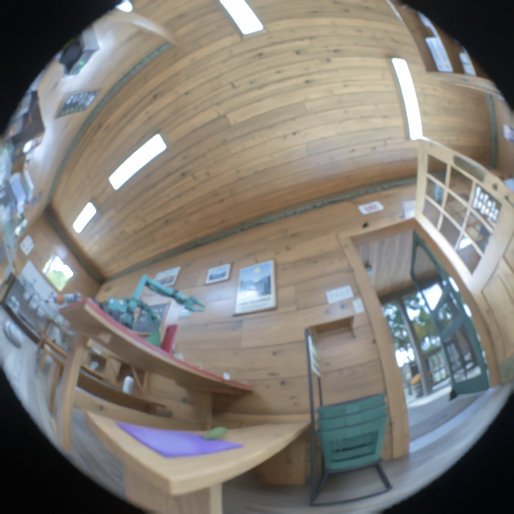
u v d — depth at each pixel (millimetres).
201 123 1866
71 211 2538
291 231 2247
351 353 1026
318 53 1168
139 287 653
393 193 2014
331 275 1570
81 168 1957
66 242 2925
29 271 1554
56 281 2437
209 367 1321
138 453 88
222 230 2957
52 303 2116
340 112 1718
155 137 1829
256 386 1091
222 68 1361
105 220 2792
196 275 2342
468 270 779
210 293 1993
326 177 2363
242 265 2135
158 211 2736
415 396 1895
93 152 1830
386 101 1463
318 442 638
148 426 489
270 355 1249
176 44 909
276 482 380
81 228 2753
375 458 254
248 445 285
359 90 1451
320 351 1133
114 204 2573
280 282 1744
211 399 981
